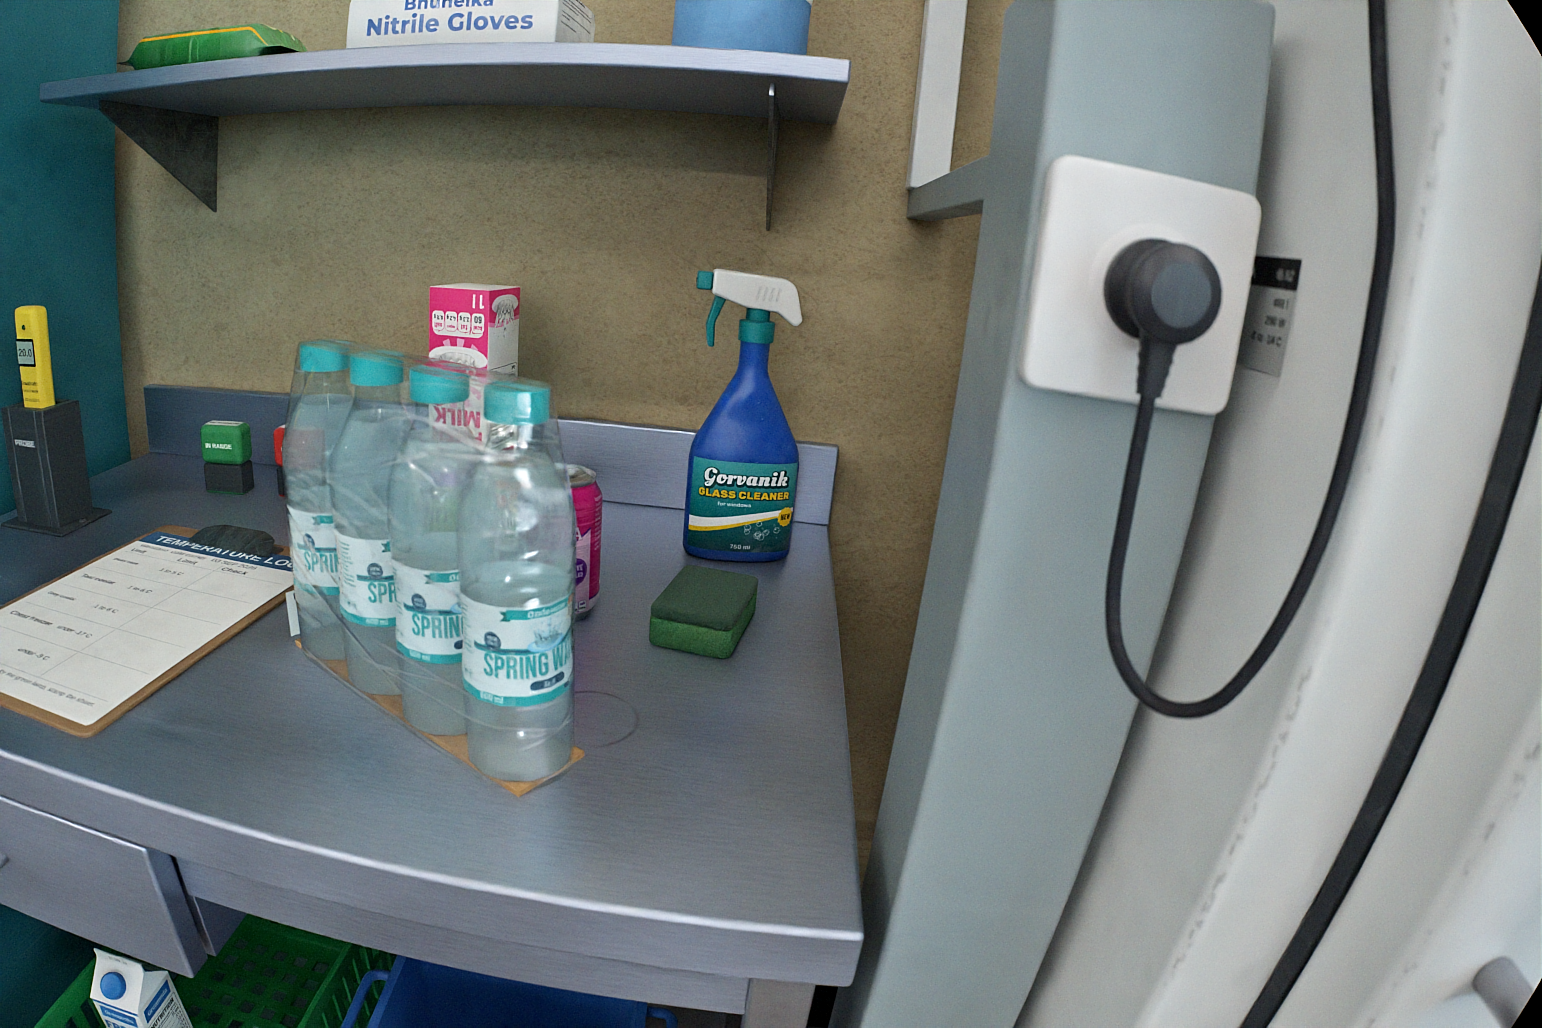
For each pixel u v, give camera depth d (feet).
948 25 2.459
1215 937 0.931
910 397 3.017
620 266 2.927
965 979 1.310
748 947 1.221
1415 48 0.626
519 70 2.082
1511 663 0.643
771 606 2.332
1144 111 0.862
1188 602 1.101
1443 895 0.678
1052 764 1.153
